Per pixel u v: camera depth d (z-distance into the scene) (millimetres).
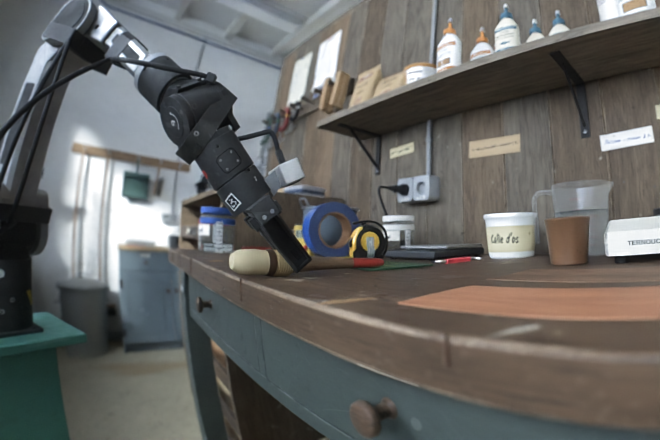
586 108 839
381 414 203
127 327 1332
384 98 899
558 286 292
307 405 272
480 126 995
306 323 213
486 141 976
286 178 329
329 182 1344
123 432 626
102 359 1064
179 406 990
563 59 728
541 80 840
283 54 3278
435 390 151
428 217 1038
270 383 317
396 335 167
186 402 1050
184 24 2201
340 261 421
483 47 909
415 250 692
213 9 2288
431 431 195
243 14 2349
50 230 1105
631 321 157
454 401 191
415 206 1072
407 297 254
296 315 221
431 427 196
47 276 1026
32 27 948
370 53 1347
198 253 560
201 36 2400
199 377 543
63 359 846
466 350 145
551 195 855
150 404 896
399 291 283
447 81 820
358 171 1249
